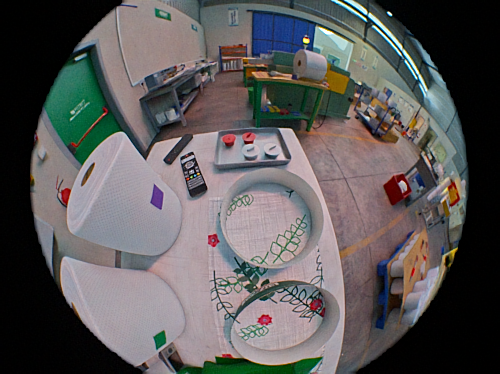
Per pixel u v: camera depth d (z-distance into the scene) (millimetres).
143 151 1558
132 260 189
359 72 4513
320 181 1283
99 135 698
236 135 426
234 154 377
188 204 290
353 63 4078
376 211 1018
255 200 297
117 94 734
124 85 791
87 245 357
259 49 4457
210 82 3838
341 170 1366
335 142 1689
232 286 190
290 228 258
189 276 196
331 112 2014
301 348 71
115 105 776
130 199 118
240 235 251
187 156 362
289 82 1118
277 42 4005
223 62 5052
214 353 75
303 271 202
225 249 234
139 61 837
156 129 1797
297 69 1139
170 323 87
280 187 318
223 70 5224
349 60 4005
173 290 170
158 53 1176
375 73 3908
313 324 121
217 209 283
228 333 120
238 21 2813
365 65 3767
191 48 2505
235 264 216
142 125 1438
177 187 317
